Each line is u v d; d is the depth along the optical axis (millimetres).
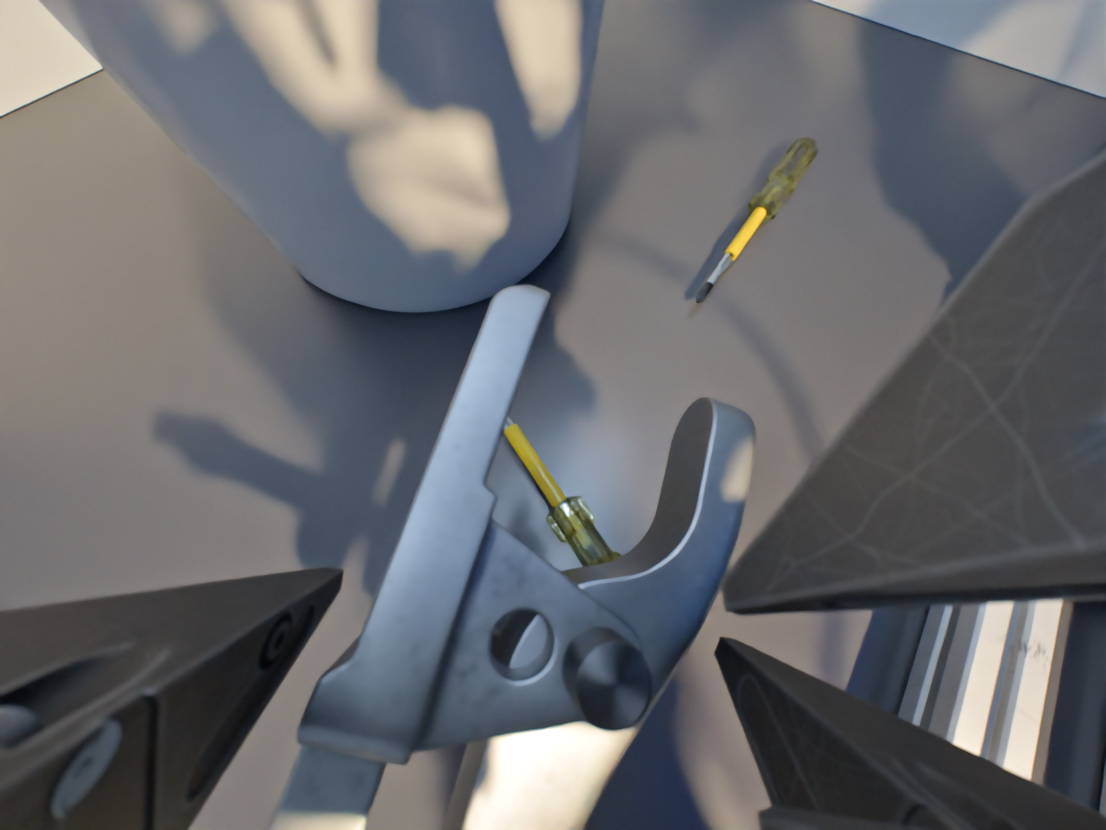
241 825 177
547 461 244
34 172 327
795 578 52
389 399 257
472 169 193
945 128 380
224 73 142
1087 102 401
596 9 189
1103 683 207
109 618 56
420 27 139
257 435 246
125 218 311
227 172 189
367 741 66
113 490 231
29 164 330
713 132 370
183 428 246
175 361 264
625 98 387
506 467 242
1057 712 201
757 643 209
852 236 324
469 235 227
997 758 169
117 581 213
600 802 183
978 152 368
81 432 244
